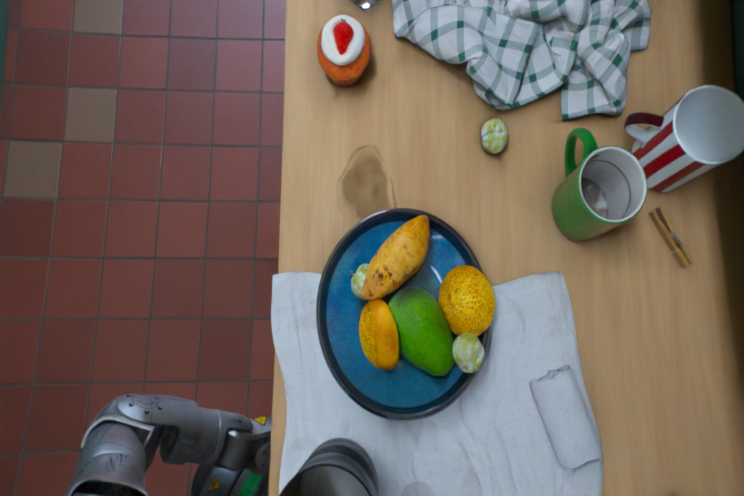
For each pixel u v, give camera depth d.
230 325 1.575
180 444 0.649
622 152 0.618
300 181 0.712
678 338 0.675
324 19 0.752
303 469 0.474
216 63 1.720
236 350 1.563
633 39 0.734
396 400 0.625
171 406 0.656
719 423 0.659
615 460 0.651
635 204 0.619
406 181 0.711
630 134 0.671
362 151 0.719
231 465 0.701
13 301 1.590
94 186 1.650
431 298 0.614
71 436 1.526
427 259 0.667
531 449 0.653
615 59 0.681
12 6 1.747
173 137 1.676
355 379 0.629
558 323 0.678
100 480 0.482
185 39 1.732
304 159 0.717
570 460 0.602
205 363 1.557
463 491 0.645
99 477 0.484
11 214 1.634
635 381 0.667
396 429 0.656
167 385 1.548
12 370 1.558
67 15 1.744
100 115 1.688
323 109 0.729
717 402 0.663
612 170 0.656
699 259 0.692
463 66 0.739
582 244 0.696
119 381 1.552
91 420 1.533
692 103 0.652
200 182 1.651
